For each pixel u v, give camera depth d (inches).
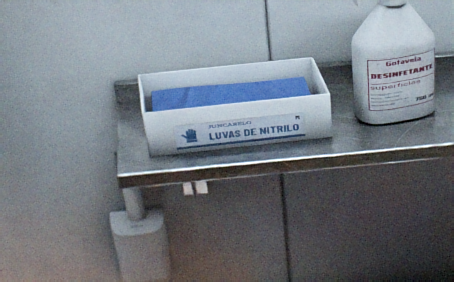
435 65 57.27
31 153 57.60
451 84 56.55
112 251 61.76
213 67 53.80
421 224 63.58
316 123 51.38
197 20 54.68
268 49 56.18
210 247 62.50
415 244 64.33
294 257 63.69
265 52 56.15
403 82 51.82
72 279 62.46
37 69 55.00
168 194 60.14
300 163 50.40
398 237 63.88
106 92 56.21
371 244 63.90
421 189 62.20
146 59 55.49
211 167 49.91
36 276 62.02
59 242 60.95
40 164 58.04
